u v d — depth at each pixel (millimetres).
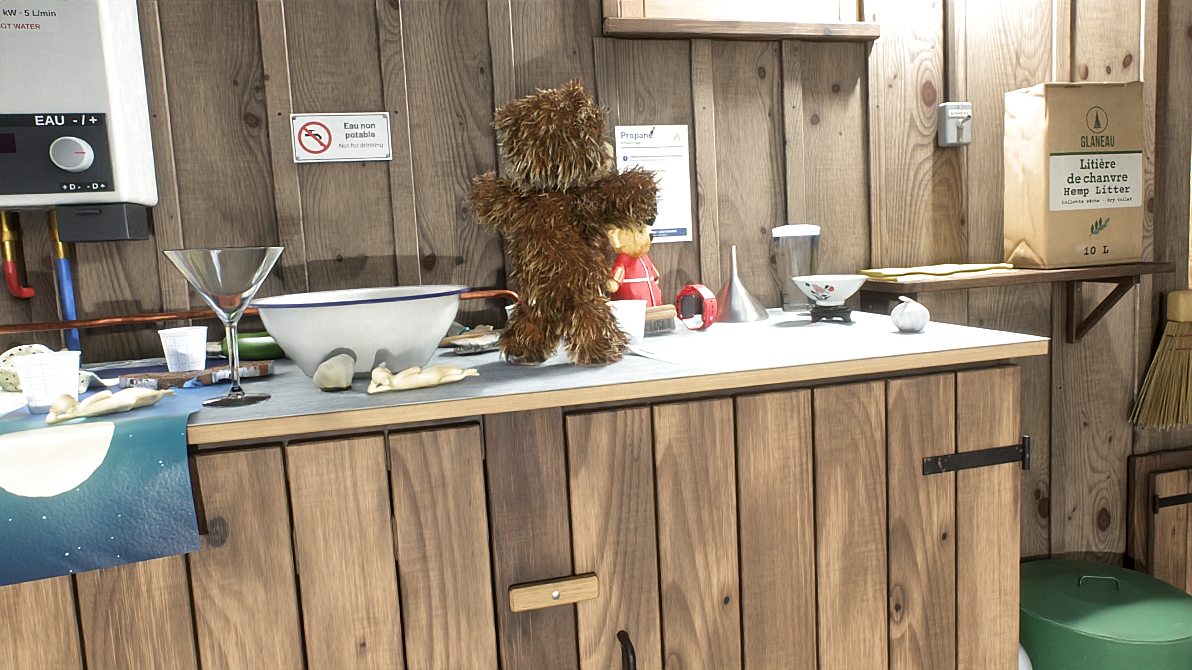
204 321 1275
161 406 824
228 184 1266
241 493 766
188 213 1255
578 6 1379
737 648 917
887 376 957
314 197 1300
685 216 1451
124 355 1250
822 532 931
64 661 740
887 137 1553
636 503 869
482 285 1382
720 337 1131
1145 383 1760
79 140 1052
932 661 988
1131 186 1496
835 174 1531
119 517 700
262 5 1247
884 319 1246
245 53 1255
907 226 1582
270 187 1282
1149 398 1702
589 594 846
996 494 989
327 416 761
